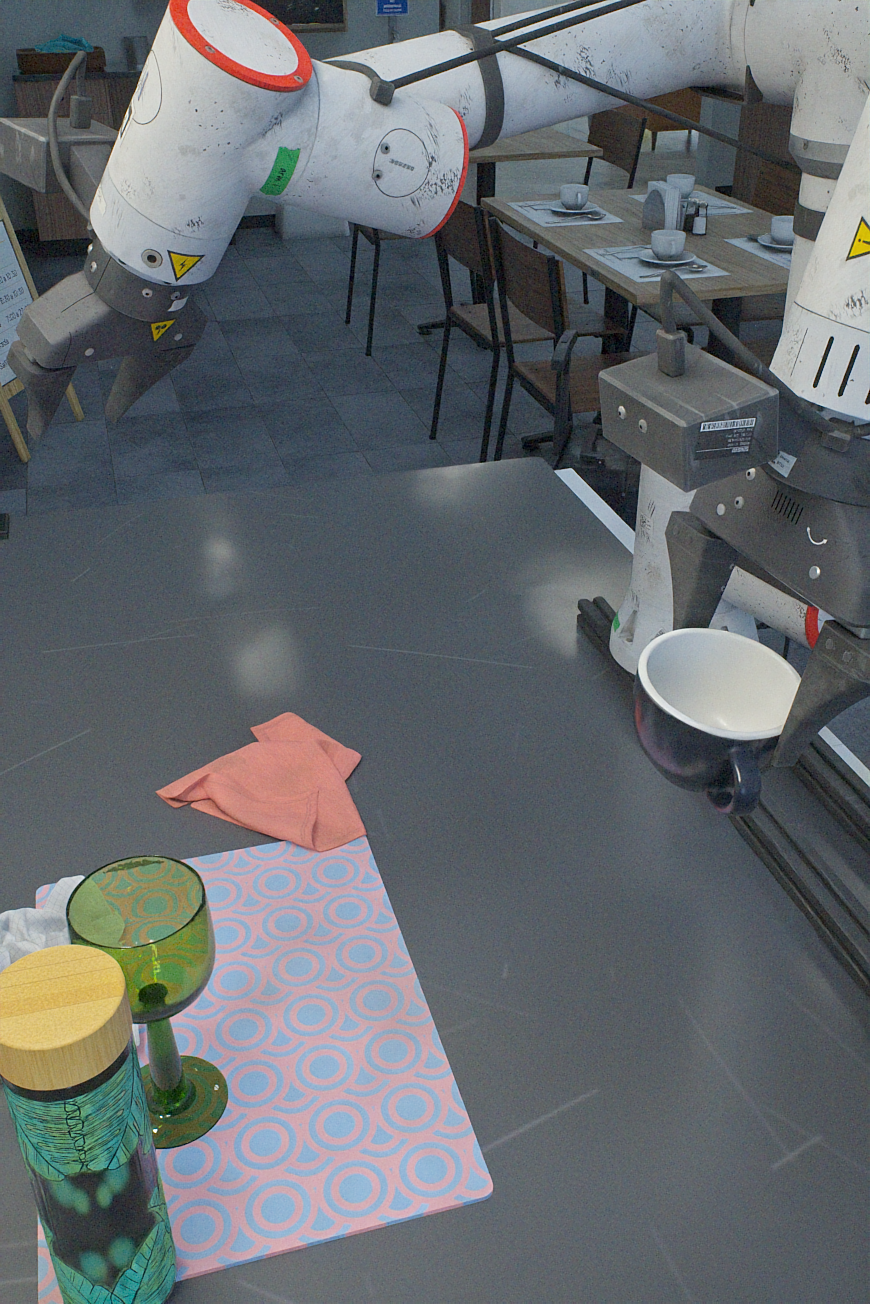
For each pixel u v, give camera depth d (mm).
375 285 4760
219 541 1555
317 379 4643
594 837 1053
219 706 1230
